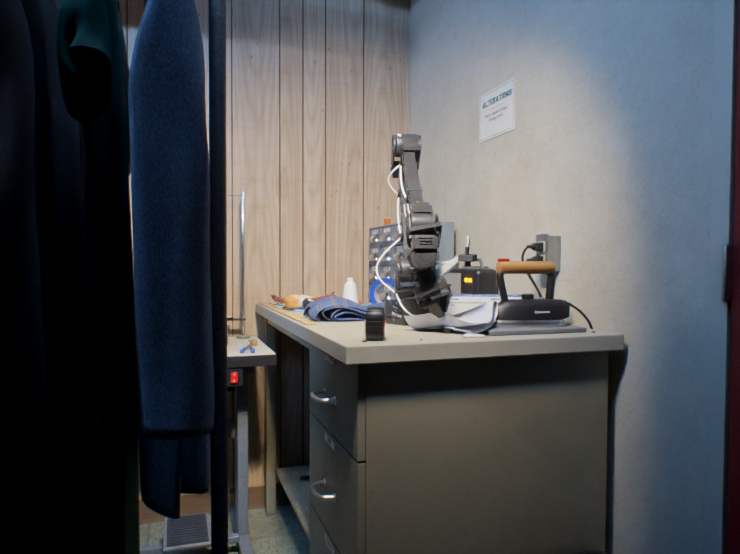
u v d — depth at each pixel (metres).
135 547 1.000
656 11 1.315
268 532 2.287
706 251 1.195
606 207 1.472
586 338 1.352
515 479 1.335
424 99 2.536
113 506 0.714
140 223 0.619
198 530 2.040
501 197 1.944
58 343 0.727
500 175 1.949
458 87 2.233
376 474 1.223
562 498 1.380
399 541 1.245
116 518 0.720
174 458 0.704
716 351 1.172
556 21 1.659
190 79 0.636
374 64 2.628
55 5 0.854
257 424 2.505
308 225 2.551
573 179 1.593
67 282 0.909
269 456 2.435
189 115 0.633
